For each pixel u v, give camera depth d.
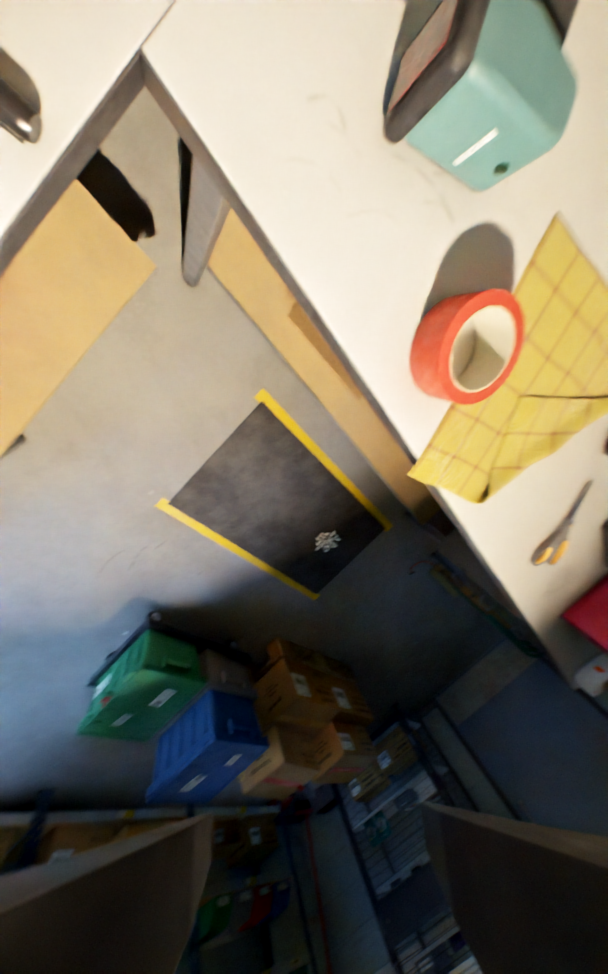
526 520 0.563
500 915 0.052
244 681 1.467
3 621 1.234
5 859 1.715
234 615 1.654
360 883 2.732
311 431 1.309
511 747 2.586
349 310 0.290
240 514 1.373
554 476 0.529
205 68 0.194
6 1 0.161
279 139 0.221
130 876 0.050
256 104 0.209
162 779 1.185
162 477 1.185
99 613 1.367
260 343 1.086
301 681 1.691
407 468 1.340
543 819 2.275
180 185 0.839
